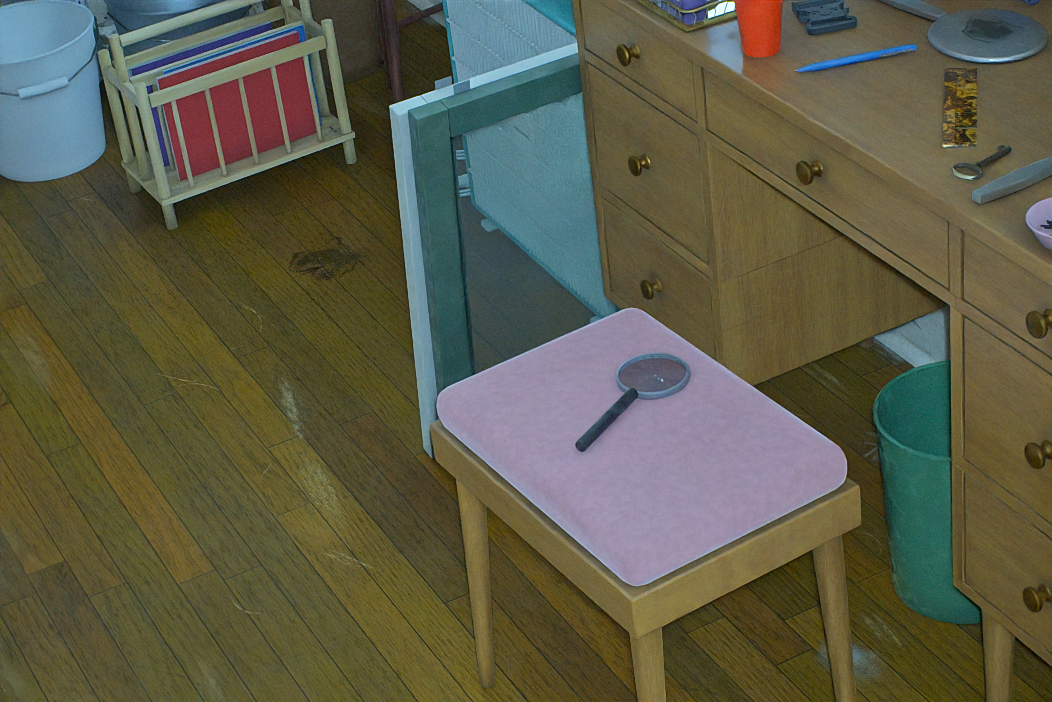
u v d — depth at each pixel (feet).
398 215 12.532
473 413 8.134
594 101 9.396
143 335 11.750
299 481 10.455
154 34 12.436
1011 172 7.154
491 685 9.061
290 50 12.600
